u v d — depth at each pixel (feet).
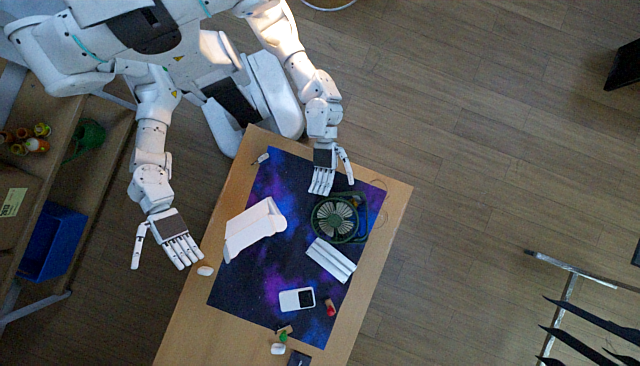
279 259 3.425
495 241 6.538
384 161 6.577
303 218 3.400
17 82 4.961
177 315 3.416
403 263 6.527
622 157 6.579
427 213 6.551
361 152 6.581
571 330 6.495
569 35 6.639
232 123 4.595
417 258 6.530
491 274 6.522
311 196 3.423
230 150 5.336
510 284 6.517
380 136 6.589
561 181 6.567
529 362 6.480
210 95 3.381
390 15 6.649
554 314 6.089
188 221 6.547
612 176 6.569
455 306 6.506
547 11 6.651
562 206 6.555
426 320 6.500
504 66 6.623
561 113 6.600
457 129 6.592
